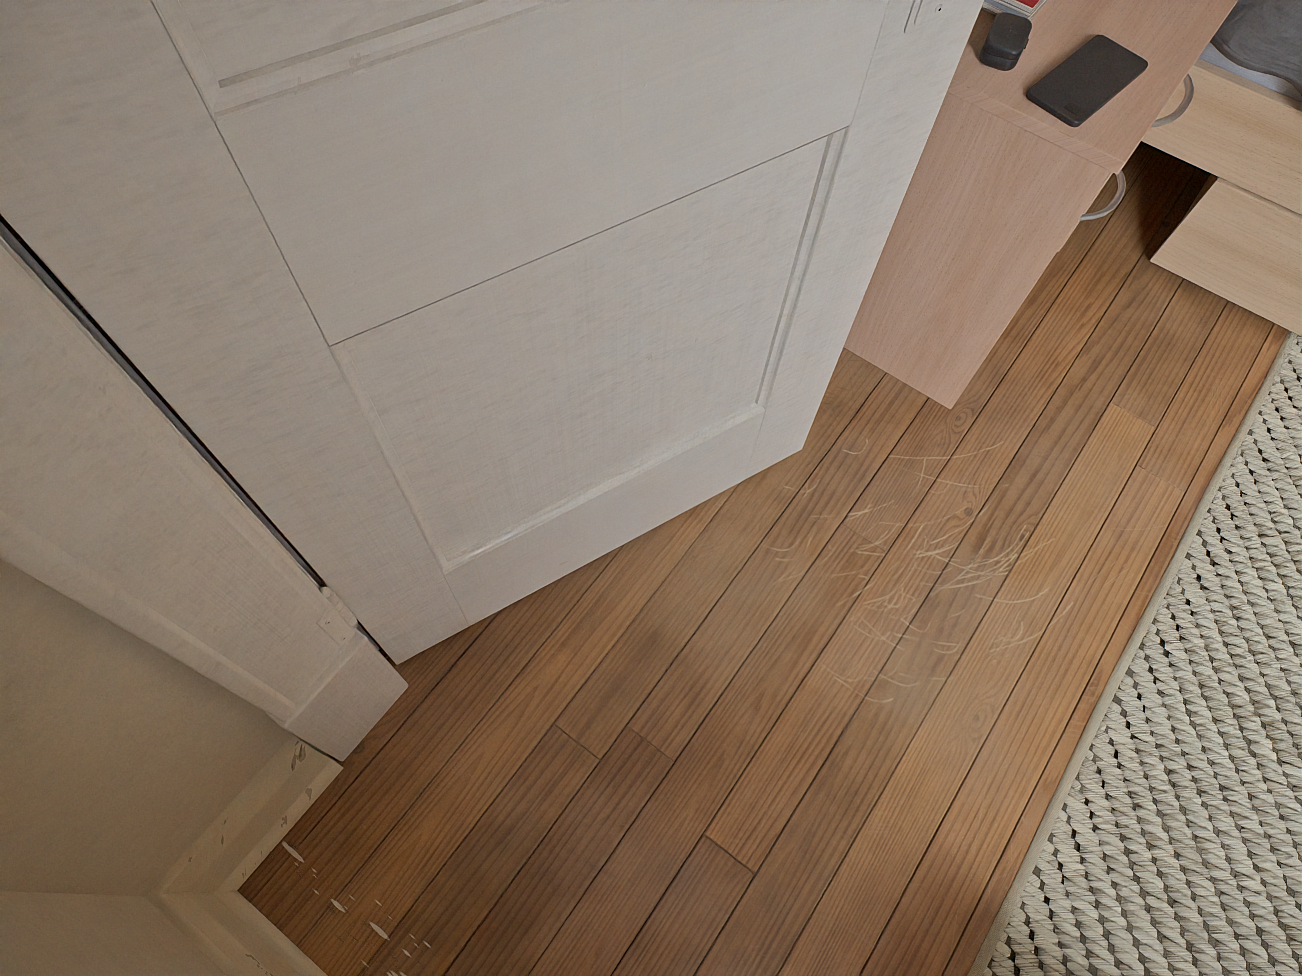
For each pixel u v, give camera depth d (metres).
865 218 0.908
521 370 0.821
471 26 0.499
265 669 0.884
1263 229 1.444
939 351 1.380
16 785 0.701
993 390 1.487
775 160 0.767
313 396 0.675
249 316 0.578
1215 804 1.201
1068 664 1.280
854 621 1.296
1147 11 1.093
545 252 0.683
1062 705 1.253
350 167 0.527
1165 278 1.609
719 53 0.612
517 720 1.213
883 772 1.201
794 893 1.131
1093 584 1.337
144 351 0.557
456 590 1.127
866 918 1.122
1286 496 1.420
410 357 0.719
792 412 1.250
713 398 1.100
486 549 1.081
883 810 1.180
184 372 0.588
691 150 0.678
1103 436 1.455
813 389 1.221
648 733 1.212
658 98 0.615
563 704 1.225
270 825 1.118
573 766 1.189
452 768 1.182
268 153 0.492
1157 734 1.243
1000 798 1.193
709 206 0.770
